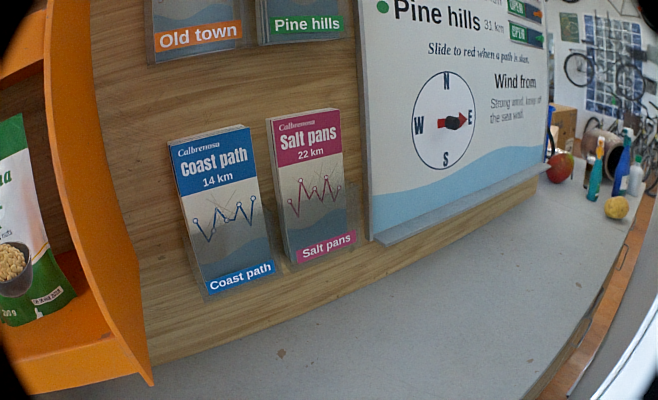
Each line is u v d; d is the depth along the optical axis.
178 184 0.360
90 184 0.229
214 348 0.502
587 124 4.238
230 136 0.376
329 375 0.451
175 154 0.347
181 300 0.446
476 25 0.565
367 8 0.435
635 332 0.129
